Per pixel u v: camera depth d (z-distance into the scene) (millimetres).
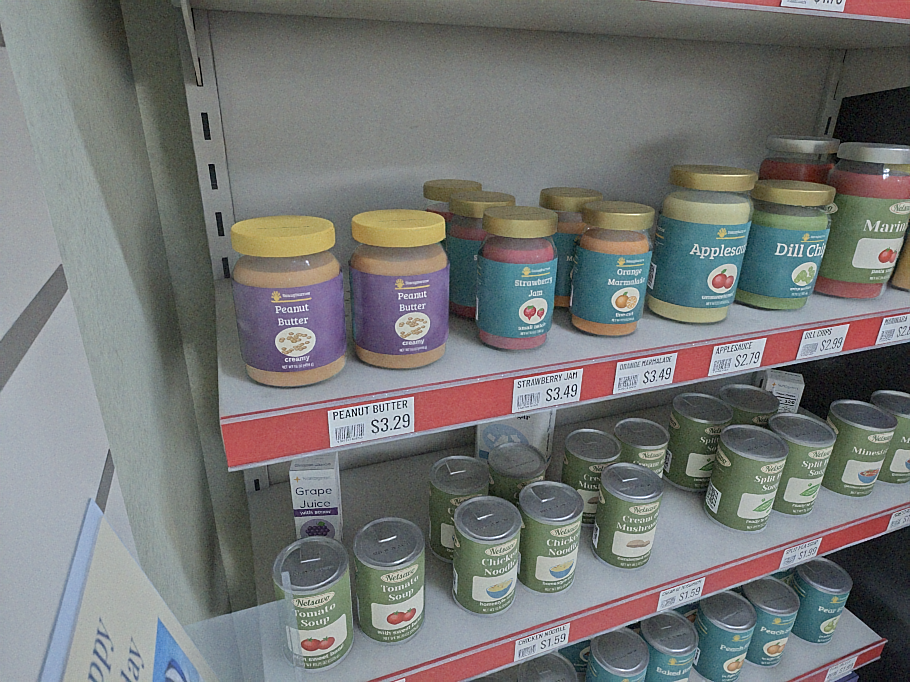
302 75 618
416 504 760
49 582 151
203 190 617
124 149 493
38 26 282
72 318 204
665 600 650
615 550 656
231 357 473
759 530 725
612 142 784
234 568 907
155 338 521
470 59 675
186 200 686
